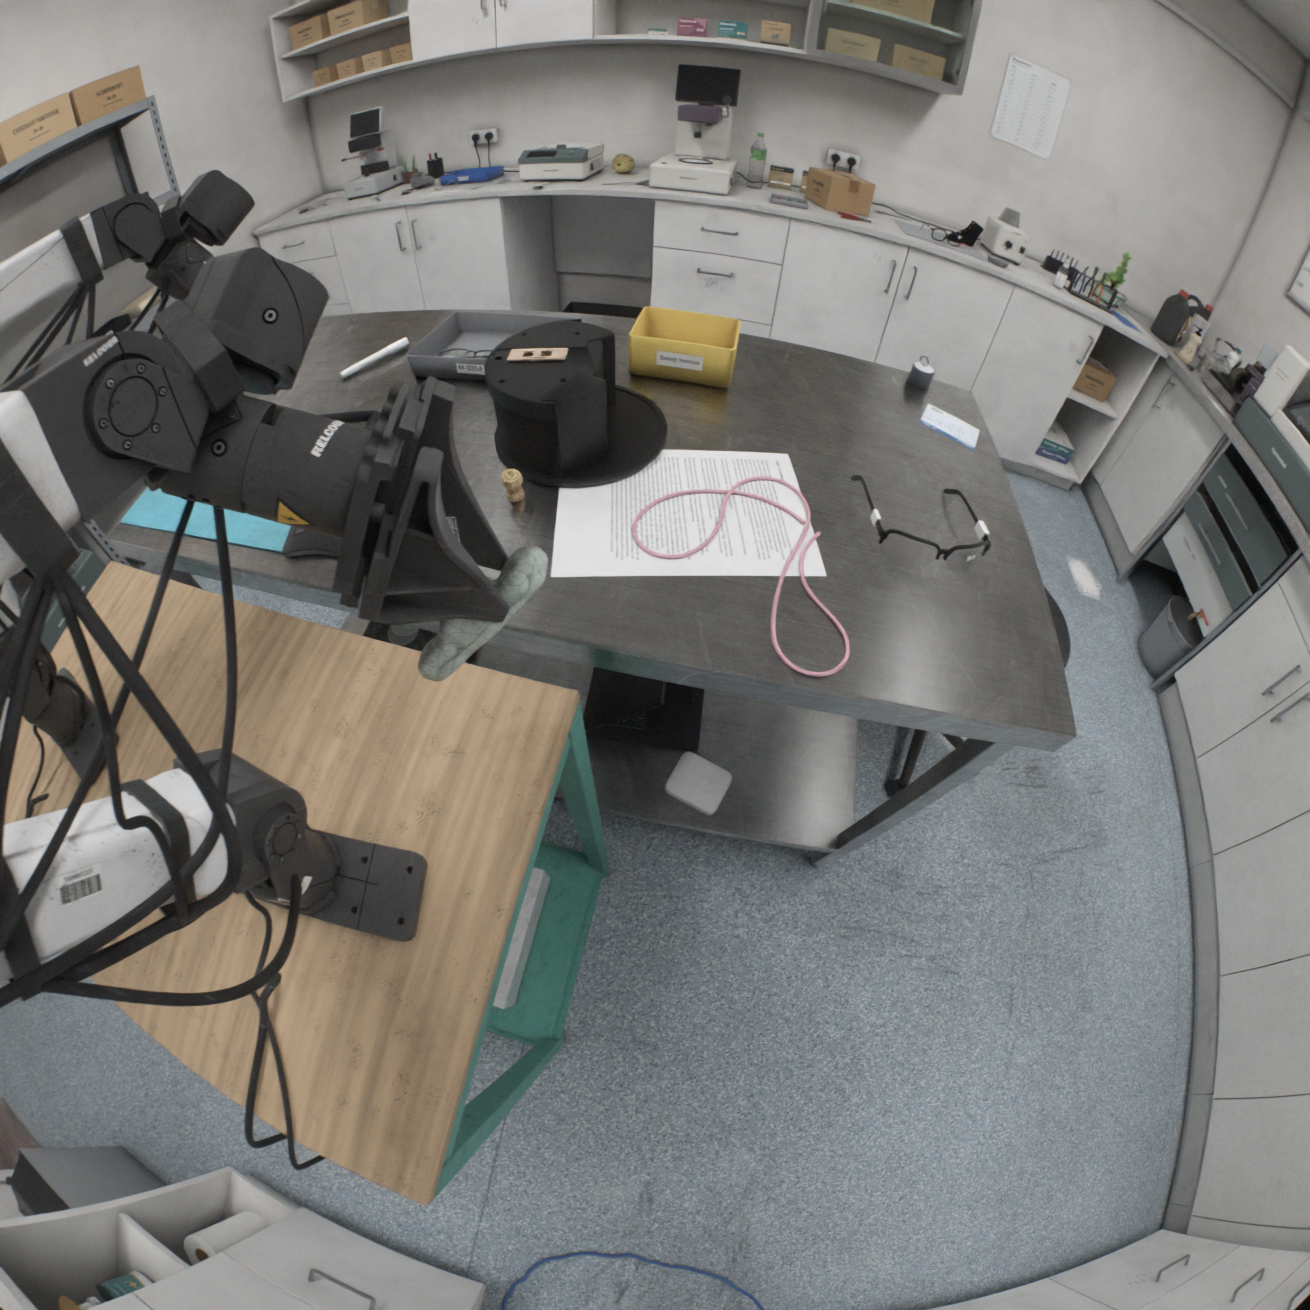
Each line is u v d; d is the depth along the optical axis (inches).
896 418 30.08
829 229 60.85
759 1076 37.61
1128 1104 29.86
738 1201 30.47
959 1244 24.69
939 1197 28.55
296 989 11.98
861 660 20.28
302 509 8.57
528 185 64.95
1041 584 23.14
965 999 40.45
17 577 41.18
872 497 25.63
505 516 23.79
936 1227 26.49
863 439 28.43
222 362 6.08
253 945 12.48
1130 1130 27.78
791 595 21.89
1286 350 30.92
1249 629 41.28
